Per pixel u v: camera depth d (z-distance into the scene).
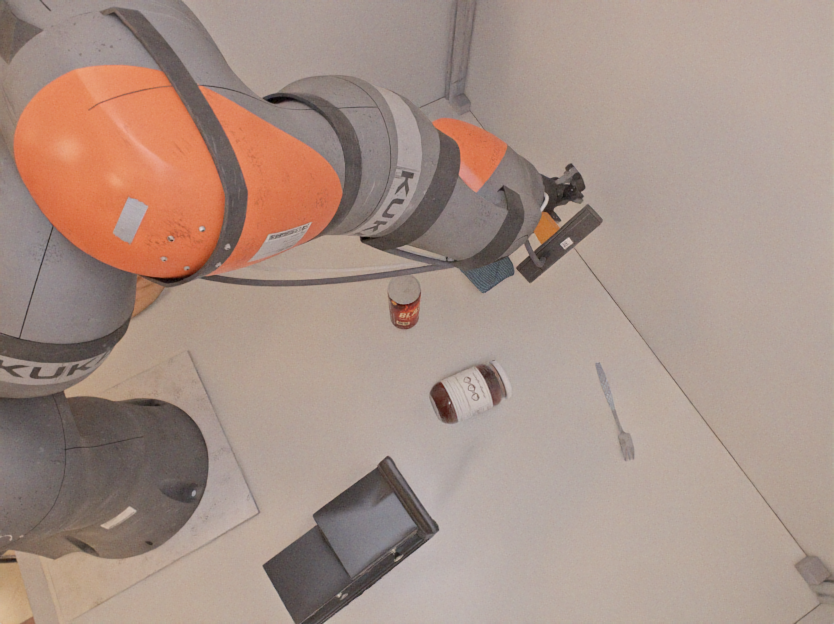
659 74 0.704
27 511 0.537
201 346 1.000
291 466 0.925
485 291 1.044
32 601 0.847
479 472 0.927
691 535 0.897
